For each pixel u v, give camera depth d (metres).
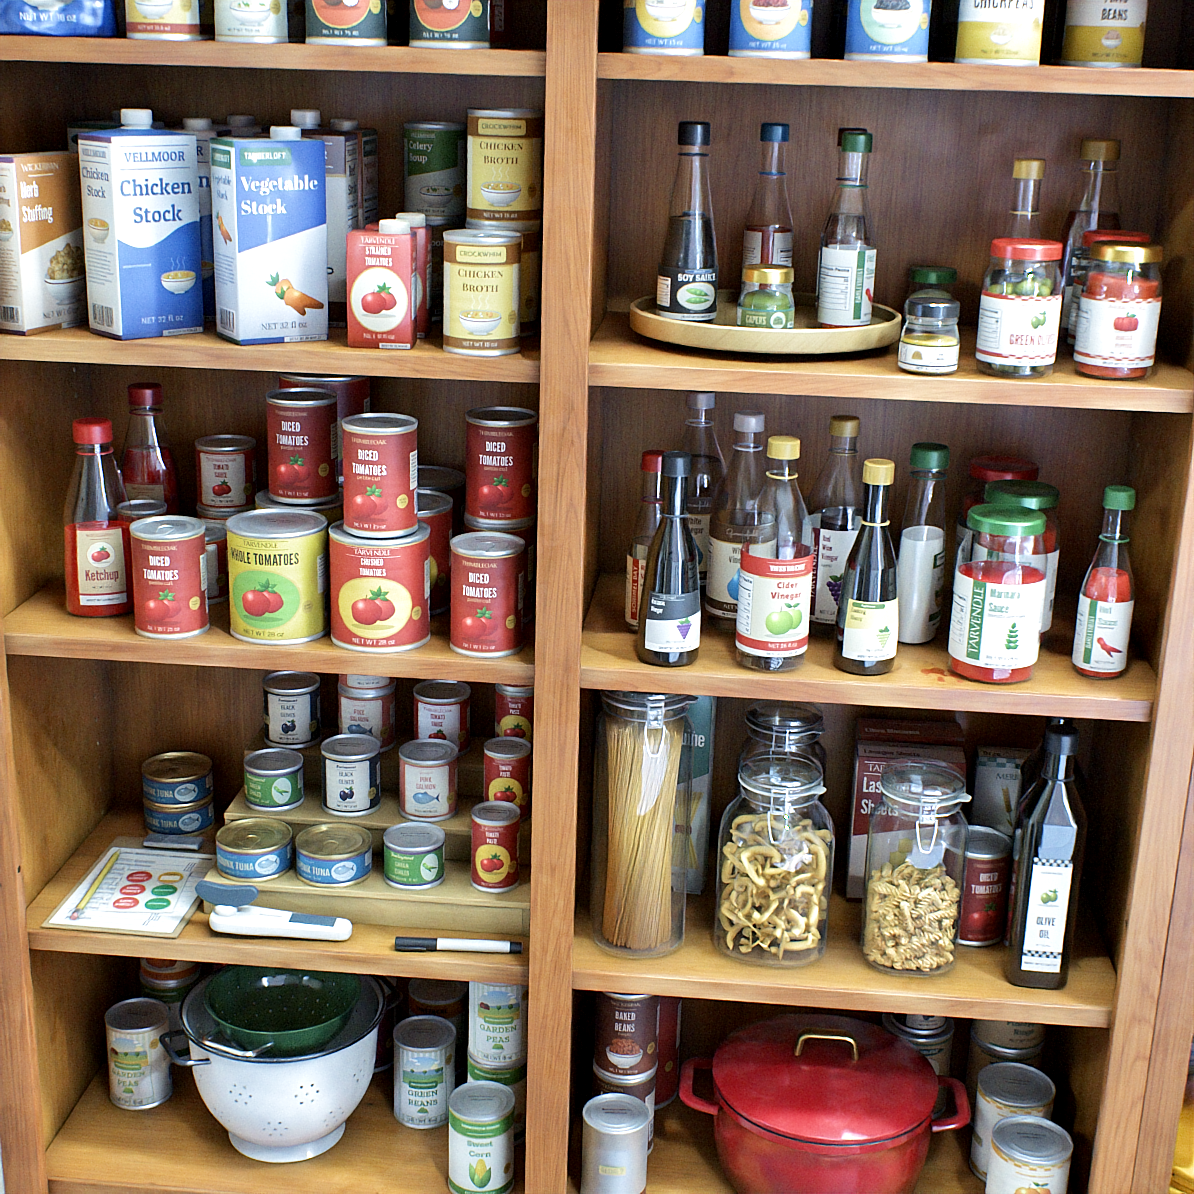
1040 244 1.628
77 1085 2.157
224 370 2.055
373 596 1.766
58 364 1.974
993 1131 1.955
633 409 2.024
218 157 1.677
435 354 1.688
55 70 1.920
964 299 1.951
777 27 1.577
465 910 1.933
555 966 1.841
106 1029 2.132
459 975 1.880
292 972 2.144
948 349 1.644
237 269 1.678
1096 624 1.750
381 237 1.674
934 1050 2.139
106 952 1.913
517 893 1.941
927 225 1.931
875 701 1.742
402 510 1.764
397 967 1.884
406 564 1.768
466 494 1.860
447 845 2.009
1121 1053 1.810
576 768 1.772
